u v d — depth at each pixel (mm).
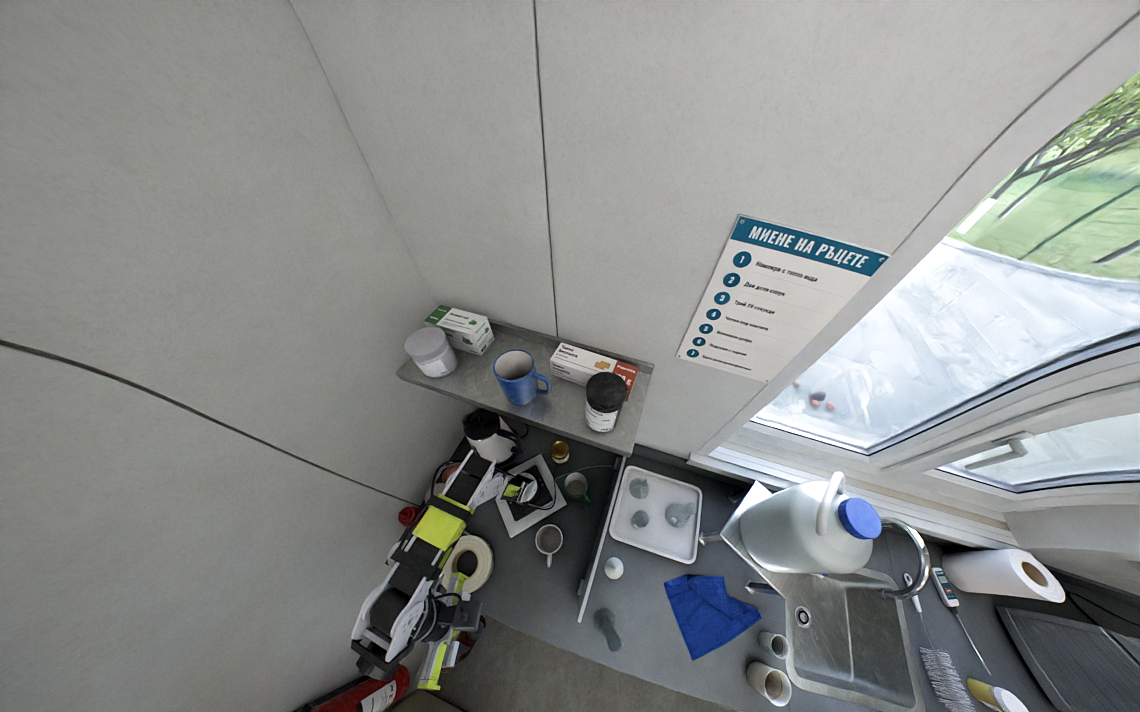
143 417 266
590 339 616
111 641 282
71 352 218
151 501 285
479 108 323
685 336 515
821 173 269
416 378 586
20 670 246
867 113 220
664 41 231
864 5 174
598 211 387
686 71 243
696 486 940
